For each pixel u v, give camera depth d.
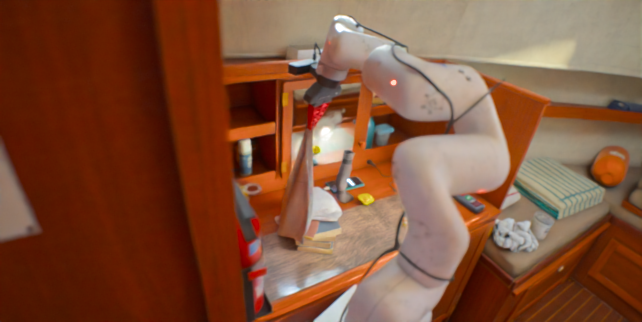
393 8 1.191
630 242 1.698
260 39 1.143
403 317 0.429
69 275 0.350
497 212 1.285
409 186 0.405
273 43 1.165
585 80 1.891
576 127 2.065
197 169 0.345
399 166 0.419
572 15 1.319
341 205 1.255
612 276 1.799
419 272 0.454
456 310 1.654
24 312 0.343
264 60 1.162
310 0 1.095
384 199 1.305
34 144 0.273
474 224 1.216
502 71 1.814
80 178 0.308
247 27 1.102
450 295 1.496
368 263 0.988
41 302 0.348
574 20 1.335
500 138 0.448
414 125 1.637
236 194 0.475
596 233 1.692
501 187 1.276
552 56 1.450
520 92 1.127
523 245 1.379
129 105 0.299
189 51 0.286
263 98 1.221
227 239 0.417
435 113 0.463
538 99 1.076
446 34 1.327
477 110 0.469
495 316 1.439
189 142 0.326
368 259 1.033
